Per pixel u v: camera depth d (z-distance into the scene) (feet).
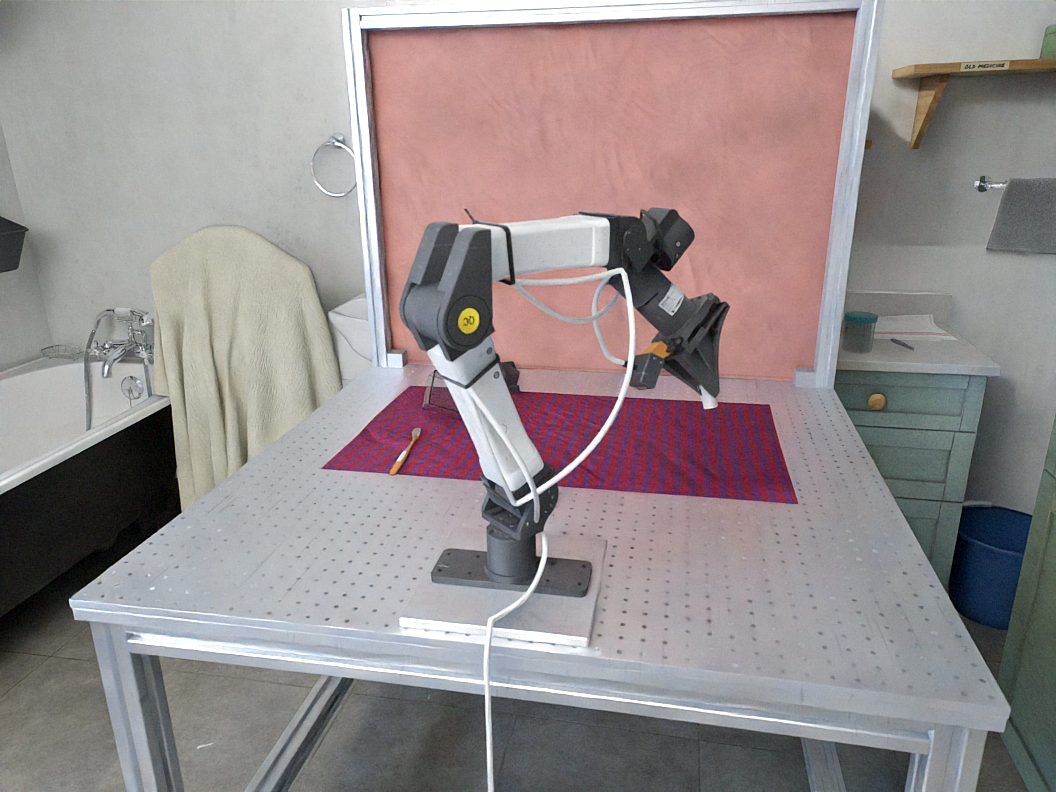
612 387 5.689
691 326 3.225
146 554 3.548
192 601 3.191
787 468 4.323
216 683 6.578
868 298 7.303
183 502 7.946
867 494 4.024
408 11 5.316
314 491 4.127
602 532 3.676
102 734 6.067
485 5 5.210
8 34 8.209
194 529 3.759
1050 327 7.166
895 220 7.120
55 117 8.410
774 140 5.268
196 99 8.038
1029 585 5.152
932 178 6.953
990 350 7.327
